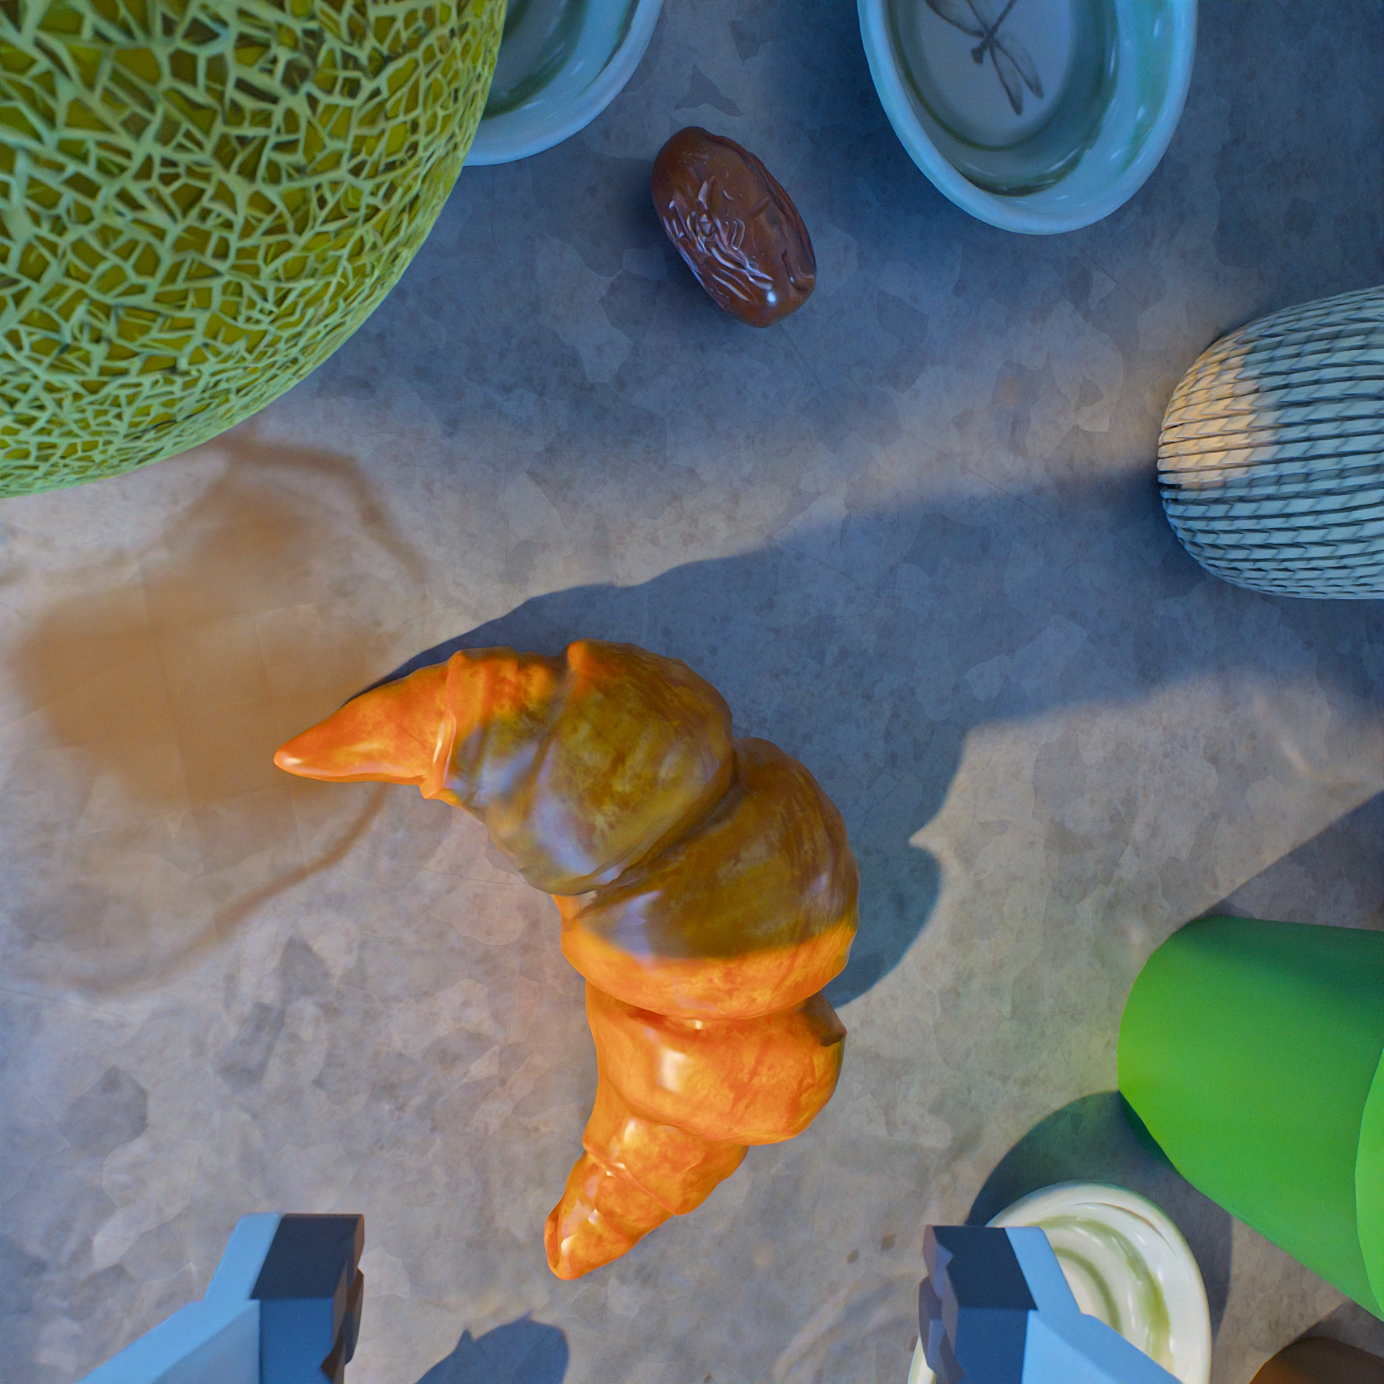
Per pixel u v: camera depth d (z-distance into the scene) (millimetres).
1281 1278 416
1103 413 364
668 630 304
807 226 316
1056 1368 163
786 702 321
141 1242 259
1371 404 318
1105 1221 360
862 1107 339
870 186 323
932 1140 350
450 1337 289
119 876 252
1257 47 380
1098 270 359
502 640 285
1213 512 354
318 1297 163
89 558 247
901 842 340
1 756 242
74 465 168
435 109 155
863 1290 342
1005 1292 169
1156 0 339
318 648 266
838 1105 335
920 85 317
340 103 141
